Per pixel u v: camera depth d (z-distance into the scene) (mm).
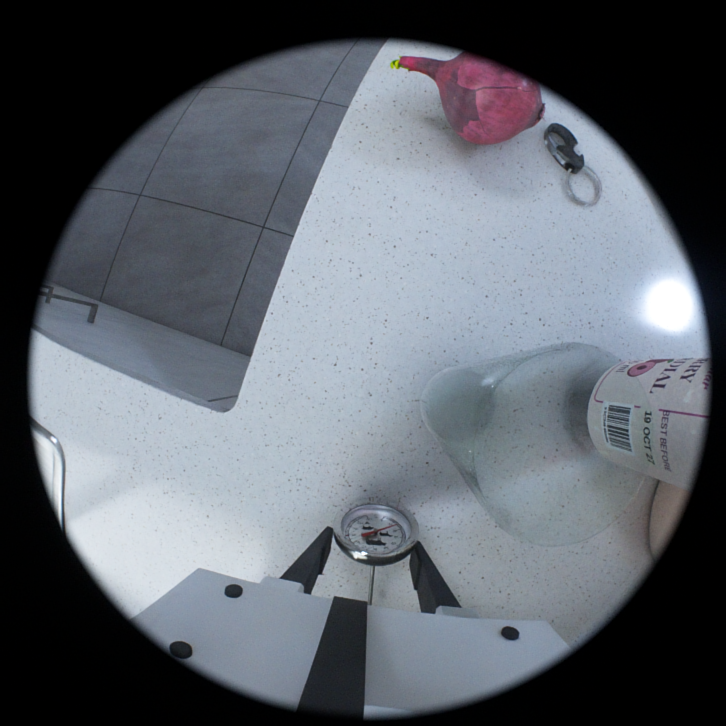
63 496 218
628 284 212
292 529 218
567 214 211
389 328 214
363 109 209
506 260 212
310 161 1079
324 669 57
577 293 212
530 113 163
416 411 215
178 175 1082
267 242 1088
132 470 218
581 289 212
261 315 1096
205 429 216
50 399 217
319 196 211
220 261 1091
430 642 82
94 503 219
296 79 1068
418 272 213
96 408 217
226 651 65
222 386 396
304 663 67
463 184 211
